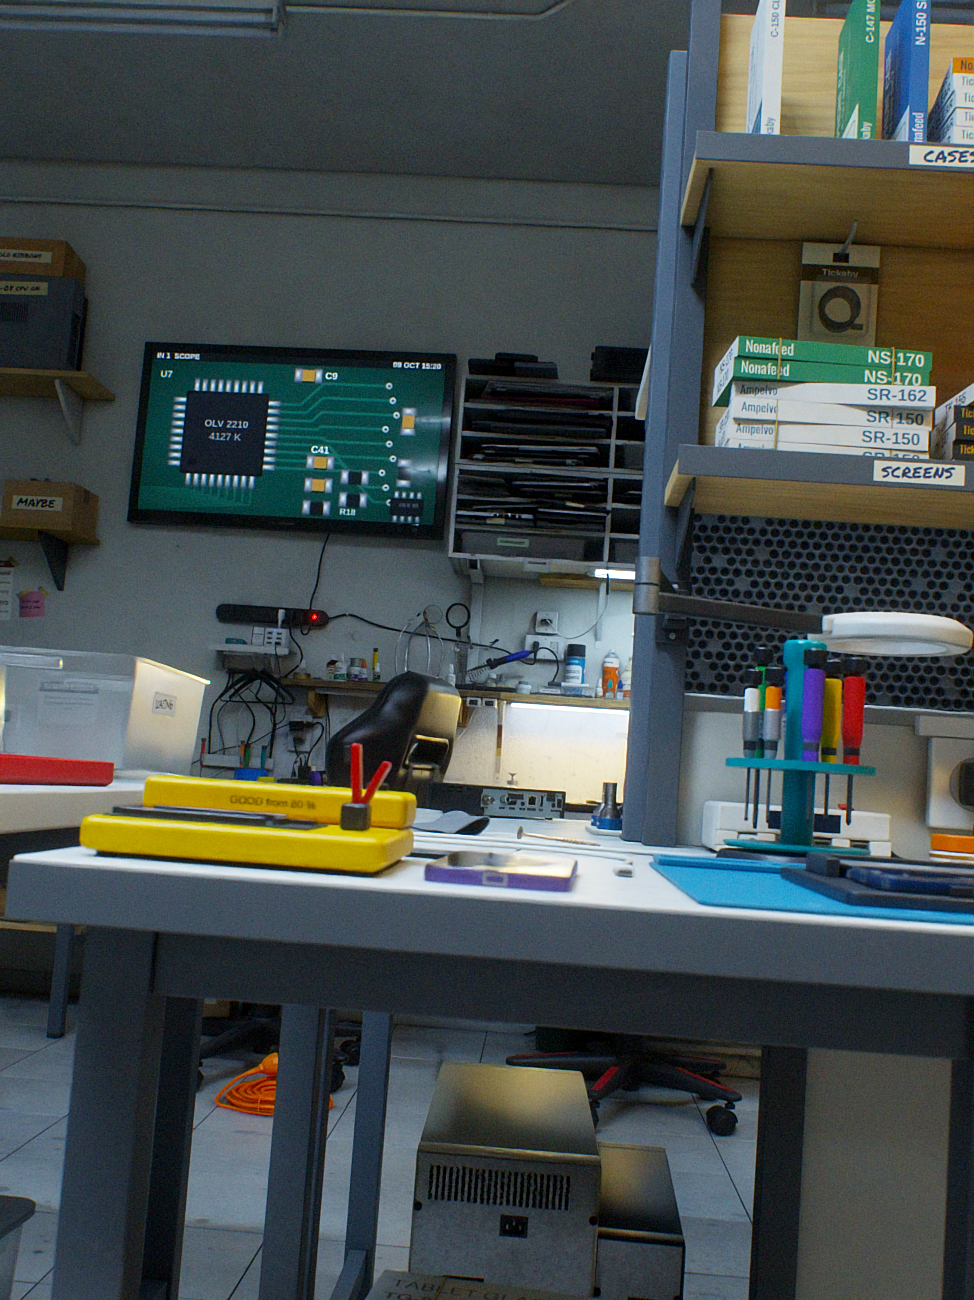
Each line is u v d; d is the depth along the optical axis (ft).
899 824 3.930
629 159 14.175
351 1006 2.078
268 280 14.861
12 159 15.169
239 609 14.370
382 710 10.621
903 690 4.111
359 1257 5.725
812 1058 3.757
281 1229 3.746
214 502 14.434
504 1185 4.482
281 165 14.912
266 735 14.313
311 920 1.910
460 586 14.383
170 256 14.948
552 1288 4.442
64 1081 10.467
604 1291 4.574
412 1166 8.880
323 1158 4.166
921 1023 2.033
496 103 13.195
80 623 14.545
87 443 14.761
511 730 14.182
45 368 14.086
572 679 13.990
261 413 14.496
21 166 15.154
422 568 14.424
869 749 3.958
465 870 2.015
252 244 14.916
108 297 14.932
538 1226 4.464
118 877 1.930
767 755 3.054
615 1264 4.581
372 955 2.085
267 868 2.059
